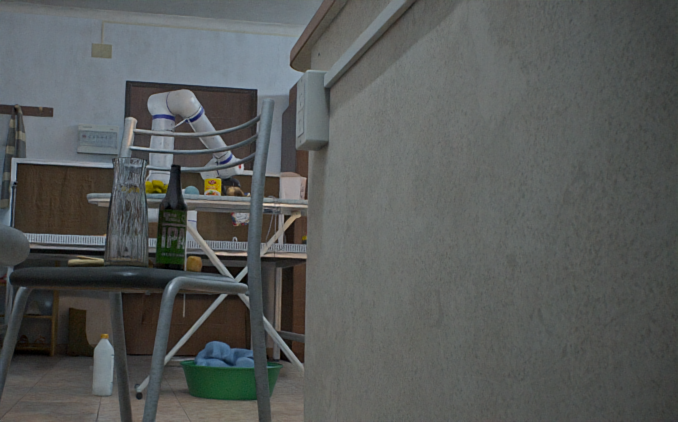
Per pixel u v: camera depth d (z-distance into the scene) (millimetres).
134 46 5987
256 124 6071
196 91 6028
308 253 1354
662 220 473
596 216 537
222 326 5915
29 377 3969
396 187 930
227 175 4836
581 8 566
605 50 536
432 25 841
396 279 917
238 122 6056
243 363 3284
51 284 1421
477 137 722
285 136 5938
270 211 3329
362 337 1036
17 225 5390
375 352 982
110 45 5955
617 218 515
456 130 768
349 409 1082
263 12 5880
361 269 1052
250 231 1596
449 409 759
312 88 1250
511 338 645
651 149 485
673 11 471
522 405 624
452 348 757
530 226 622
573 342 558
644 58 495
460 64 766
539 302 605
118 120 5928
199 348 5885
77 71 5912
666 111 473
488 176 697
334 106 1223
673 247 462
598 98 541
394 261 926
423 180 847
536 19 627
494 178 686
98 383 3262
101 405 2980
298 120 1293
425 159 844
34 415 2683
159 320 1351
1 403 2967
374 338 988
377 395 968
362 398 1027
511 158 657
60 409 2844
